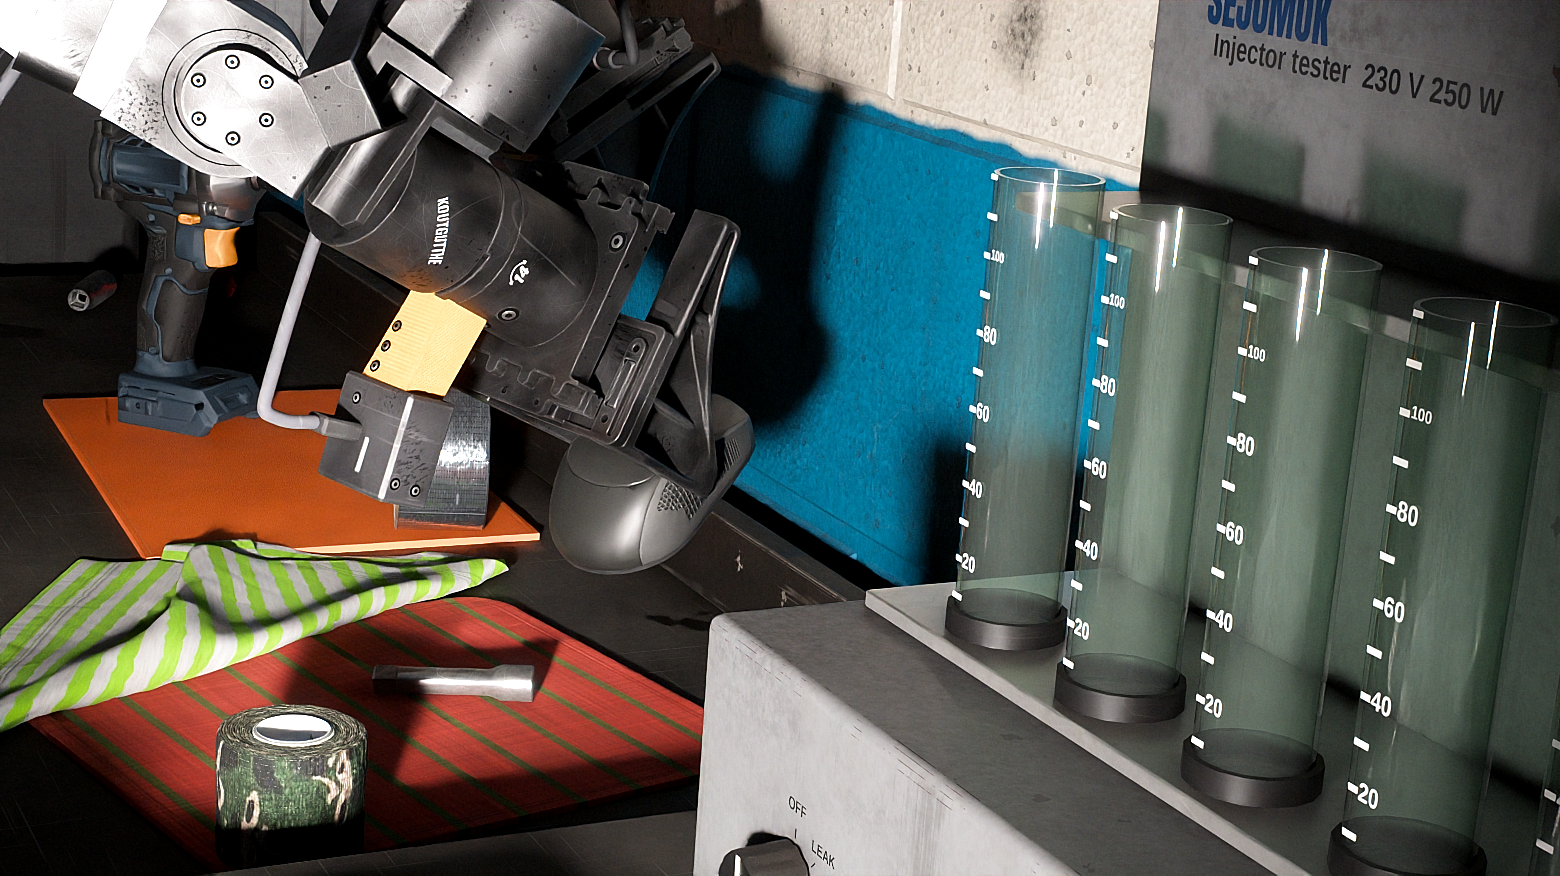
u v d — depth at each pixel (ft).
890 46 4.114
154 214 5.213
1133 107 3.513
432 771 3.616
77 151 7.046
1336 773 2.379
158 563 4.414
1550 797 1.921
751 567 4.309
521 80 2.993
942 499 4.043
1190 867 2.194
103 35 2.861
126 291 6.599
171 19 2.871
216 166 2.926
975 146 3.913
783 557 4.212
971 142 3.923
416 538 4.668
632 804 3.580
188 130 2.918
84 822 3.391
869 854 2.466
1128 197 2.793
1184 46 2.785
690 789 3.647
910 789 2.386
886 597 2.797
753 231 4.592
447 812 3.481
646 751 3.747
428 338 3.127
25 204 7.020
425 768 3.625
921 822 2.371
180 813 3.415
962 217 3.939
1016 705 2.552
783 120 4.462
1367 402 2.545
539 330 3.217
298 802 3.216
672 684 4.060
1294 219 2.632
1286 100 2.633
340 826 3.261
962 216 3.939
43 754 3.604
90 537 4.581
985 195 3.875
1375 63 2.506
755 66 4.570
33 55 2.848
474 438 4.561
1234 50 2.704
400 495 3.117
